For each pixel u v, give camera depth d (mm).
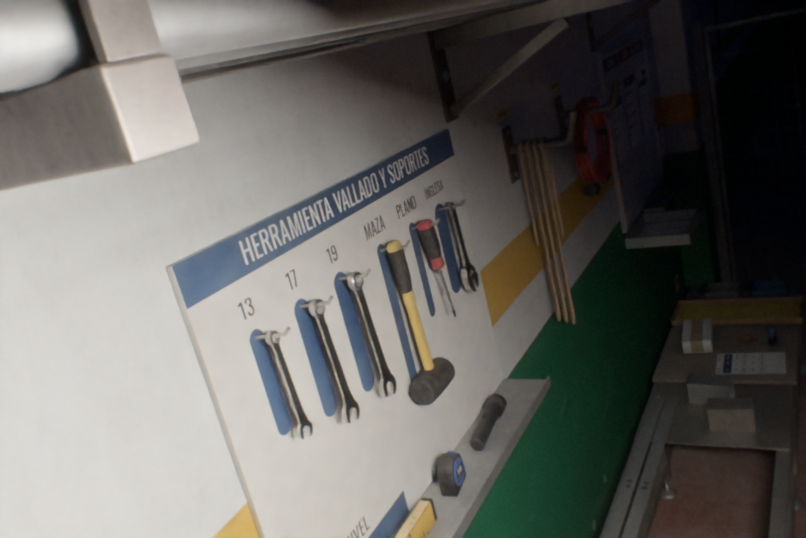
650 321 3278
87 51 296
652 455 2380
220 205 1017
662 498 2791
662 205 3373
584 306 2451
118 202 873
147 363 895
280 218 1102
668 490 2799
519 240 1983
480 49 1830
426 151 1520
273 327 1074
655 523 2670
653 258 3414
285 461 1080
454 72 1693
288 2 404
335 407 1193
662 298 3530
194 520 944
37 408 770
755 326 3040
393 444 1338
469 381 1628
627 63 3124
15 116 312
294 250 1126
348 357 1232
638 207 3146
